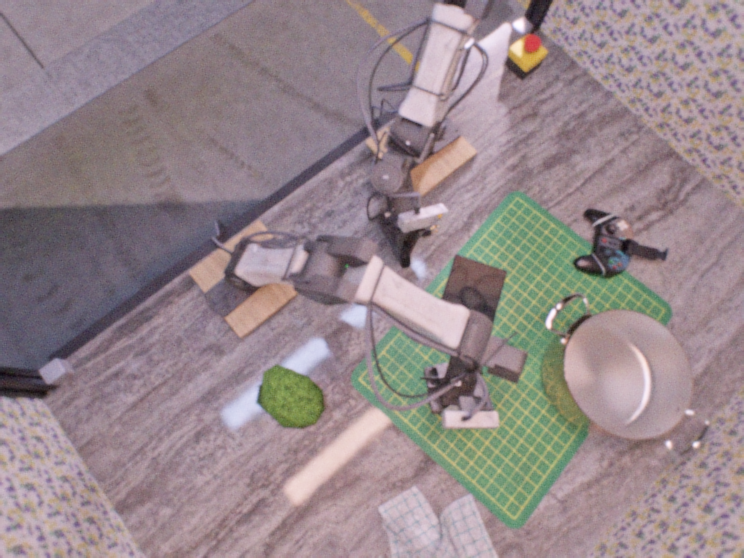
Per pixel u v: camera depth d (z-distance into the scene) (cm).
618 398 96.7
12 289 191.4
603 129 114.2
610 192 109.8
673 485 87.5
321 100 218.6
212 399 95.2
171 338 98.3
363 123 215.9
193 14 229.4
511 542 89.5
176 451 92.4
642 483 92.9
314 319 100.1
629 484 92.8
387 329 99.9
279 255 75.5
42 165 206.3
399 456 93.2
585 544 89.7
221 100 217.4
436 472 92.5
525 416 95.5
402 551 88.3
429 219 83.4
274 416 90.5
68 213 200.6
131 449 92.3
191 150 210.0
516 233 106.1
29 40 223.7
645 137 113.9
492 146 112.3
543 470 92.8
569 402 86.6
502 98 115.9
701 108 101.7
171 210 202.2
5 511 66.7
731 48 89.7
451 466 92.6
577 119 114.8
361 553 88.4
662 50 100.3
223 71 221.6
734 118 97.5
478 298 101.3
